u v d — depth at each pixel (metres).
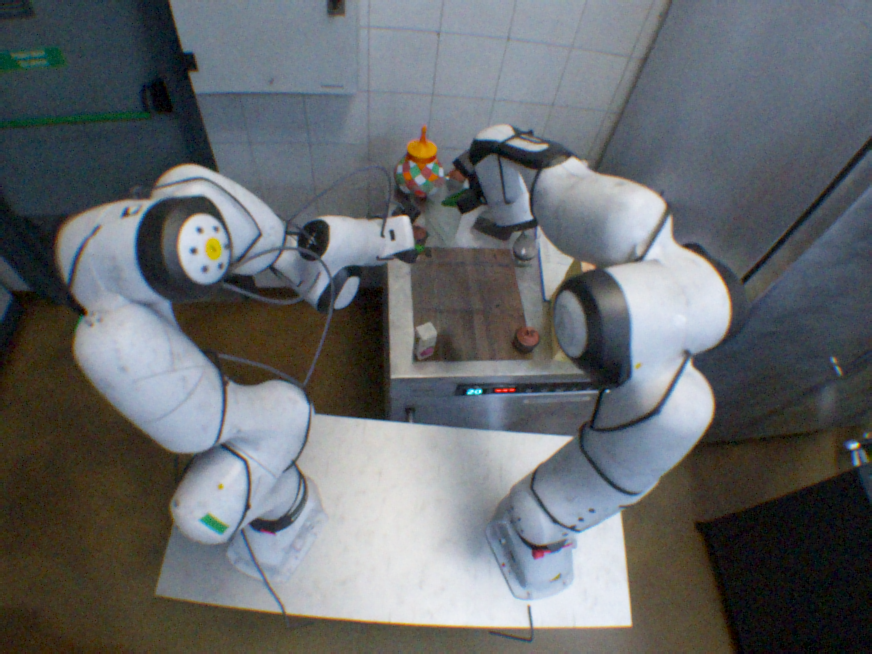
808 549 1.258
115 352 0.404
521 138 0.655
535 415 1.364
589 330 0.418
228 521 0.565
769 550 1.418
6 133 1.368
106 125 1.425
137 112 1.321
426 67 1.299
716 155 1.004
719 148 0.992
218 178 0.518
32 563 1.432
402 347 1.112
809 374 1.321
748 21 0.852
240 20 1.006
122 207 0.416
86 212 0.435
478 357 1.121
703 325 0.432
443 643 1.510
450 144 1.543
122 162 1.563
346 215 1.784
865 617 1.033
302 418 0.652
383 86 1.339
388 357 1.205
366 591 0.848
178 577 0.811
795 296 0.906
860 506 1.091
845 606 1.101
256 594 0.818
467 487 0.984
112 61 1.242
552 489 0.600
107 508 1.587
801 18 0.717
